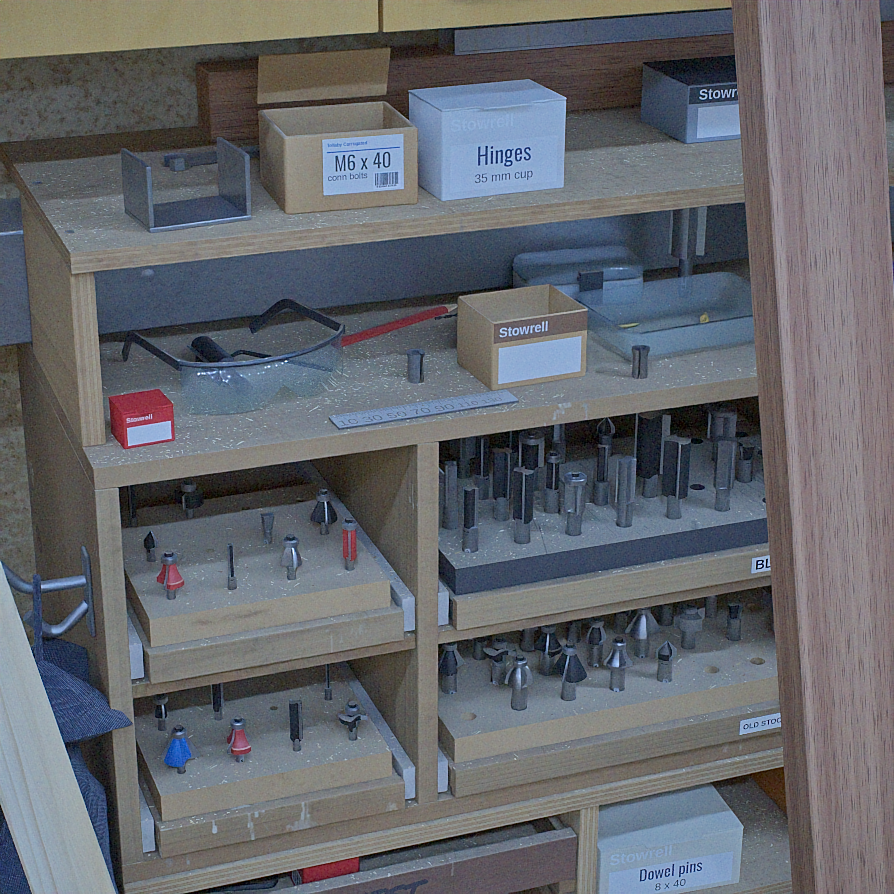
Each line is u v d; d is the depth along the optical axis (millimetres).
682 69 1722
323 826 1633
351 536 1582
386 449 1607
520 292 1642
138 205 1462
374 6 1428
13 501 1818
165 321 1697
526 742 1690
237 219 1476
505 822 1694
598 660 1773
